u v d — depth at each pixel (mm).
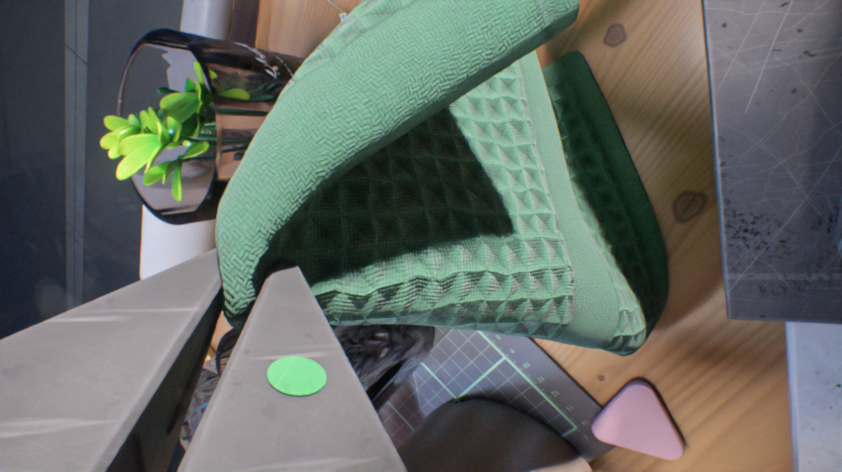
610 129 205
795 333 159
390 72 94
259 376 68
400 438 341
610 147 207
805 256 145
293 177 89
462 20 97
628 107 201
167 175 193
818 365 158
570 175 217
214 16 261
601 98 202
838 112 131
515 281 143
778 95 136
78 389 59
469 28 97
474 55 98
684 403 229
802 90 133
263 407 63
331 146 91
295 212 91
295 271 97
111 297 76
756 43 135
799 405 165
